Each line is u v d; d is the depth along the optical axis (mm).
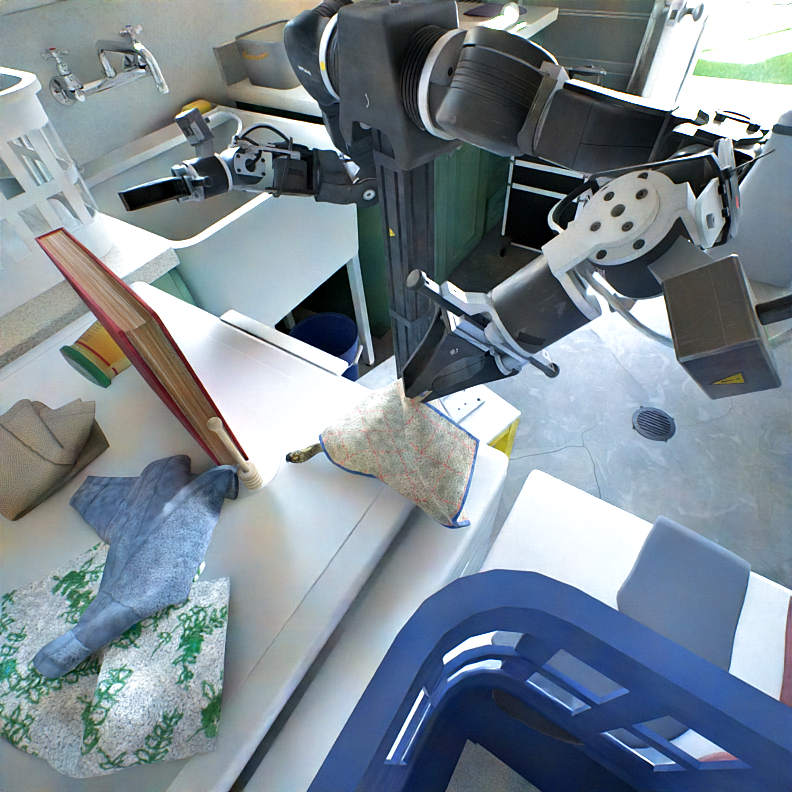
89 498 445
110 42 991
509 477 1480
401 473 436
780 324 1849
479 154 1796
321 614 377
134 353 319
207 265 929
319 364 562
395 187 629
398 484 426
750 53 3980
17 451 479
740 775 209
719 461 1469
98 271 358
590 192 330
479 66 421
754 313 187
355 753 176
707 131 314
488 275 2170
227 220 917
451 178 1658
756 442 1506
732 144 306
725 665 352
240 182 710
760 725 174
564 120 411
